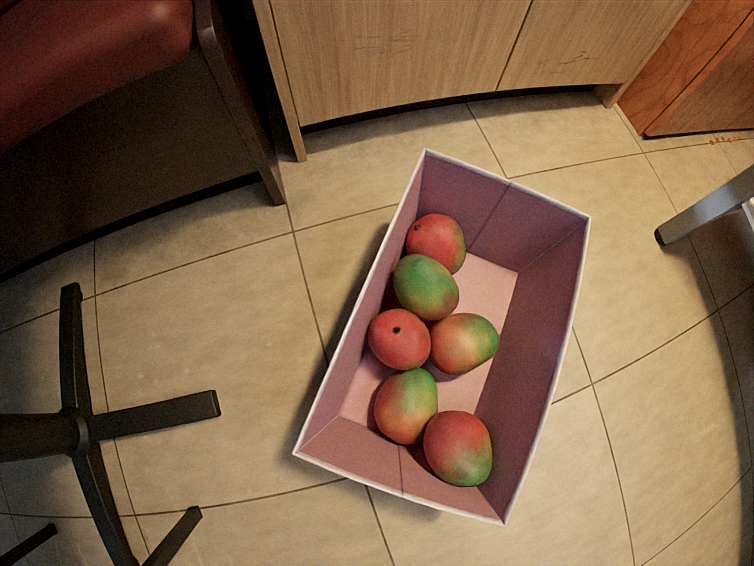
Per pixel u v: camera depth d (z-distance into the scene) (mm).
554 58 566
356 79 522
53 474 483
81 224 501
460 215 558
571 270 443
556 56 561
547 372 402
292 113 551
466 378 575
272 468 526
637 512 502
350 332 410
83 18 224
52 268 610
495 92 738
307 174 683
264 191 670
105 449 513
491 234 569
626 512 503
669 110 634
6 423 304
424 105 729
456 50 510
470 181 482
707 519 482
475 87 613
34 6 257
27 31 233
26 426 340
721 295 638
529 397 417
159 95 349
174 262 623
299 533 495
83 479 447
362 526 502
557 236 505
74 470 492
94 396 540
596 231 669
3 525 416
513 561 483
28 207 397
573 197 690
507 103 760
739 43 376
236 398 557
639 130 751
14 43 228
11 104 217
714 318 621
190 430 537
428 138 717
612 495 515
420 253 545
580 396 572
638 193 705
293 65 457
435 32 464
